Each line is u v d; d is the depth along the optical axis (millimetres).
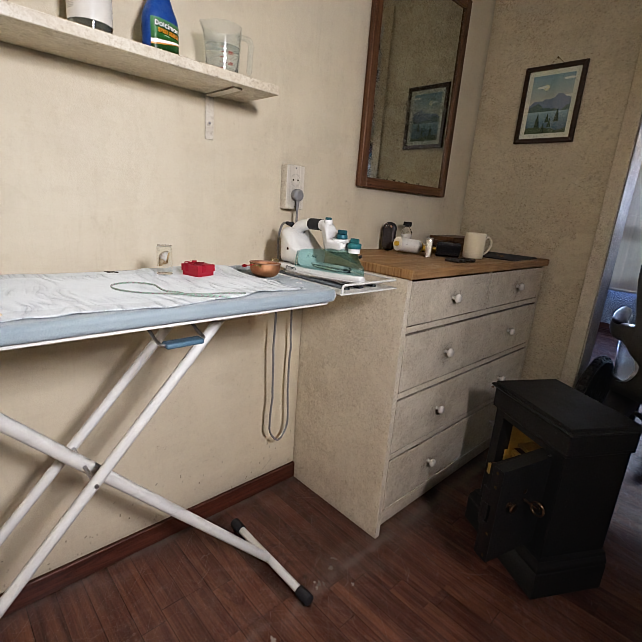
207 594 1163
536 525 1232
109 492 1186
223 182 1194
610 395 1863
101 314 610
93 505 1163
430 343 1340
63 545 1133
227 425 1417
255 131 1224
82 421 1088
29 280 782
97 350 1071
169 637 1042
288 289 871
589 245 1736
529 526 1221
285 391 1566
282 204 1334
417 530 1457
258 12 1144
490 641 1093
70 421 1068
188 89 1068
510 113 1890
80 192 961
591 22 1633
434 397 1449
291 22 1218
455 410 1591
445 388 1489
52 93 883
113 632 1044
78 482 1119
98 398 1102
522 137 1861
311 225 1143
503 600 1214
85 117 933
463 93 1875
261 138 1243
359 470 1413
